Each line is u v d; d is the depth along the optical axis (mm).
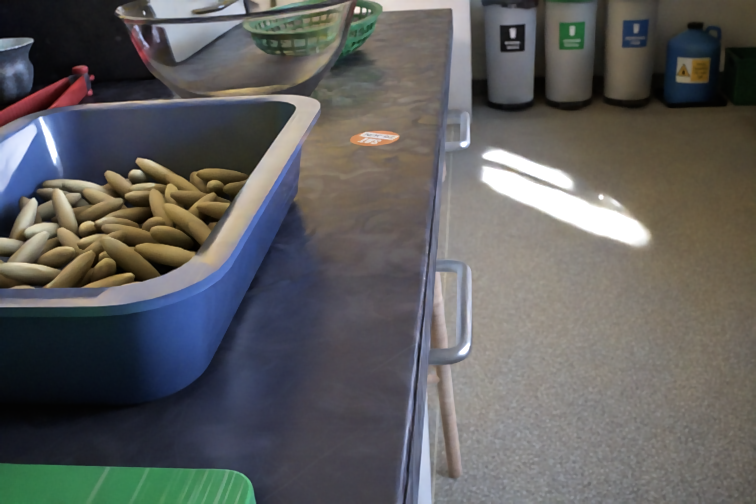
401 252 444
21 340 308
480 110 4403
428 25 1085
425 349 387
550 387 2050
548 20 4213
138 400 322
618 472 1746
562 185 3313
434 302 1606
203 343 330
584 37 4178
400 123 670
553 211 3074
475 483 1748
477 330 2326
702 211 2984
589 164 3520
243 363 353
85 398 322
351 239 464
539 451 1829
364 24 885
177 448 302
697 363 2098
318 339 367
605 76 4342
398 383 331
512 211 3100
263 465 290
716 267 2575
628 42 4157
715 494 1662
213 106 534
